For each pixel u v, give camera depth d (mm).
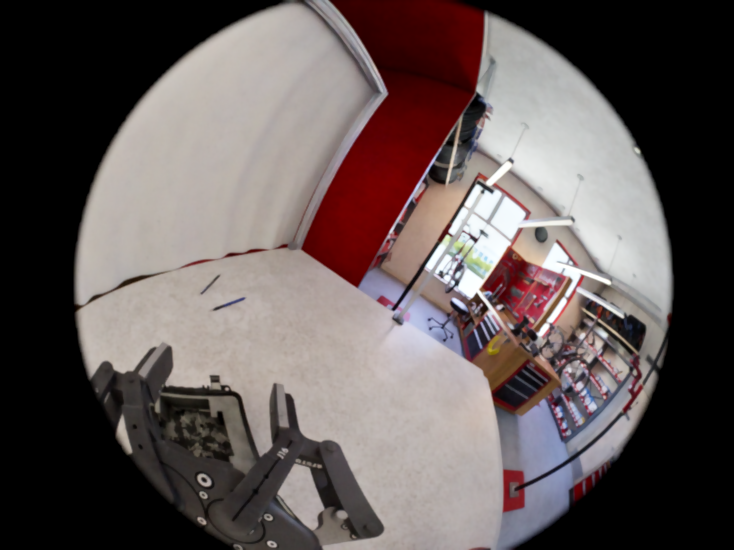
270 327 461
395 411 426
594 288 2459
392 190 1102
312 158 672
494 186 3087
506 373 1630
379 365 559
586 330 2547
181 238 346
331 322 623
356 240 1269
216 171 349
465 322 3474
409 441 352
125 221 122
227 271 525
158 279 290
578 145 654
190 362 235
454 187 3316
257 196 566
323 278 851
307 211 873
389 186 1100
